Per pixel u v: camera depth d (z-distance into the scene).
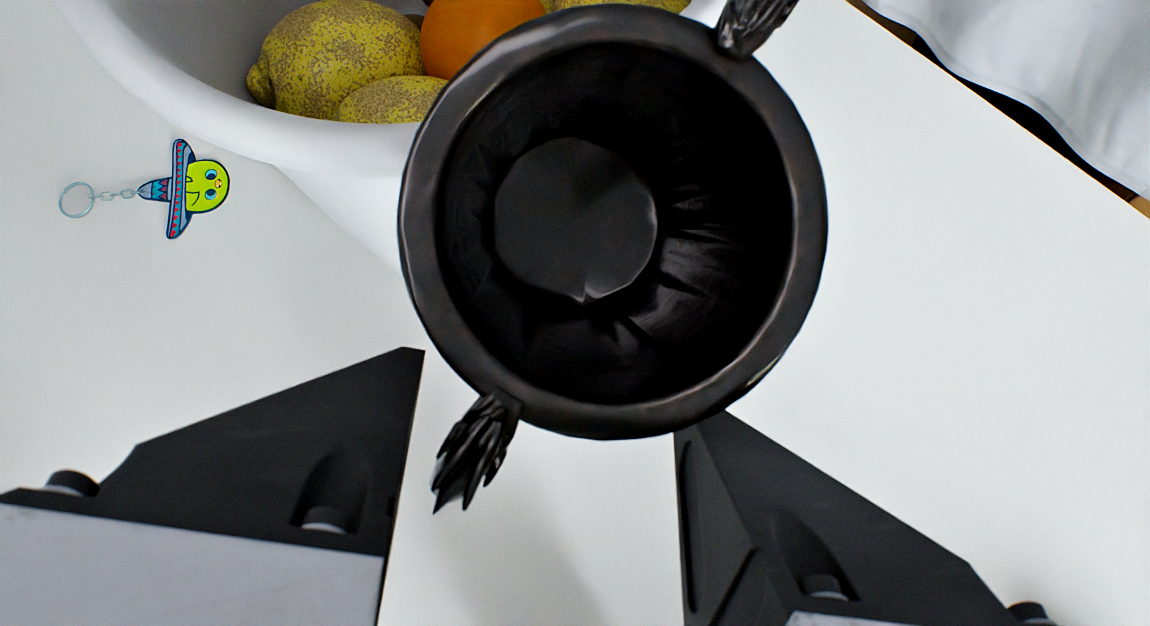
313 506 0.109
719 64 0.138
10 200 0.600
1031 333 0.550
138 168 0.603
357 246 0.582
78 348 0.570
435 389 0.554
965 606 0.112
